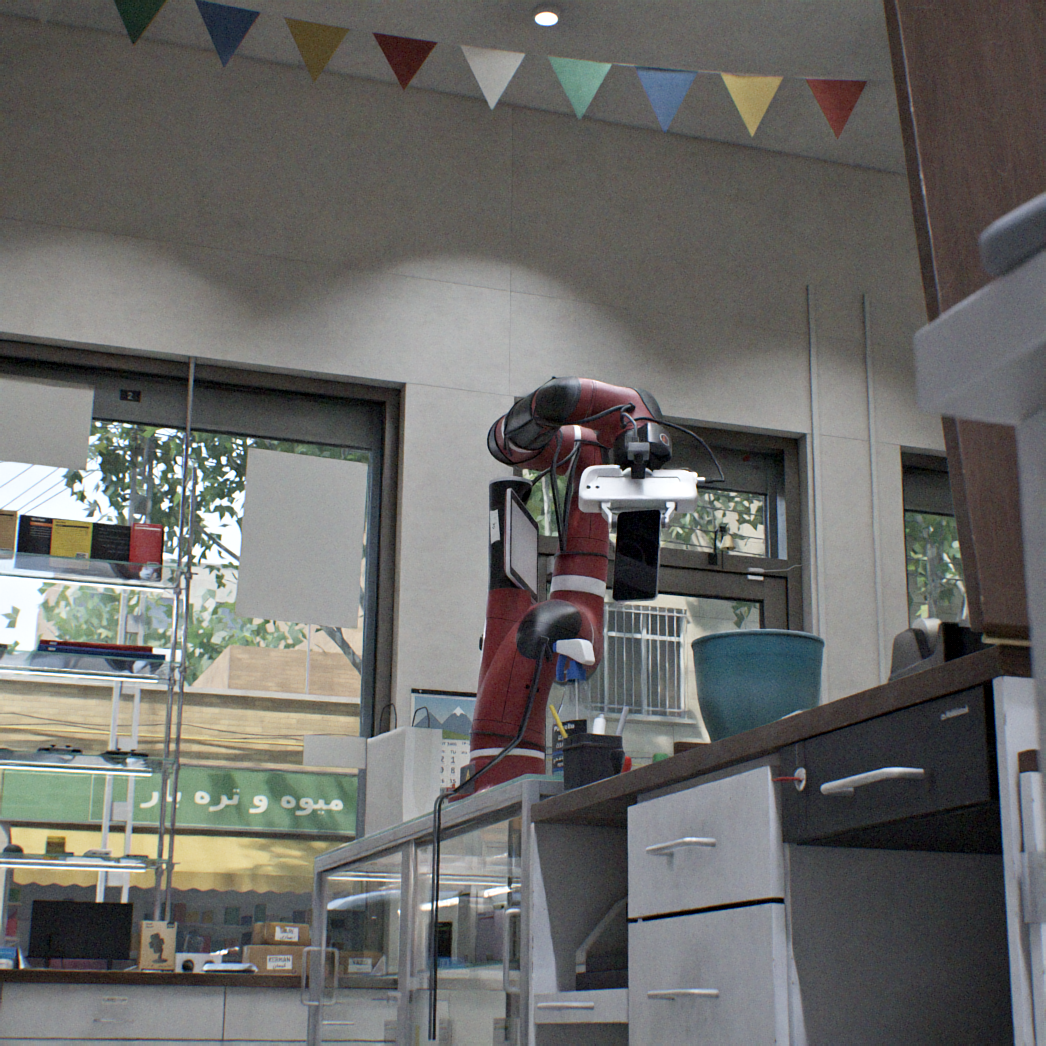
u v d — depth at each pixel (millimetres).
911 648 1887
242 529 6194
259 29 6368
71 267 6131
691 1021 2224
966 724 1717
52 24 6332
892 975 2071
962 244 1809
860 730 1905
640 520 3082
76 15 6291
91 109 6299
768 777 2094
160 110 6383
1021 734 1657
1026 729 1660
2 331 5998
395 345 6451
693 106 6865
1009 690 1664
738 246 7035
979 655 1704
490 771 3265
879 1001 2057
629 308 6806
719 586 6720
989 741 1684
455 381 6492
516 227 6734
